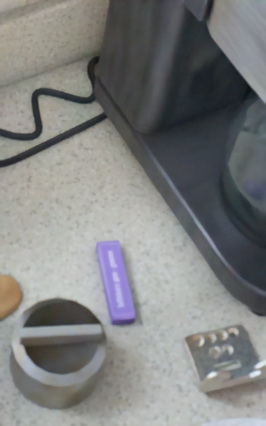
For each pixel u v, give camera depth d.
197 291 0.852
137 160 0.933
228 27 0.724
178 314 0.835
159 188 0.905
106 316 0.827
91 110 0.984
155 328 0.824
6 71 0.978
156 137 0.920
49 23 0.962
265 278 0.825
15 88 0.995
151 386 0.788
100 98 0.969
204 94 0.909
